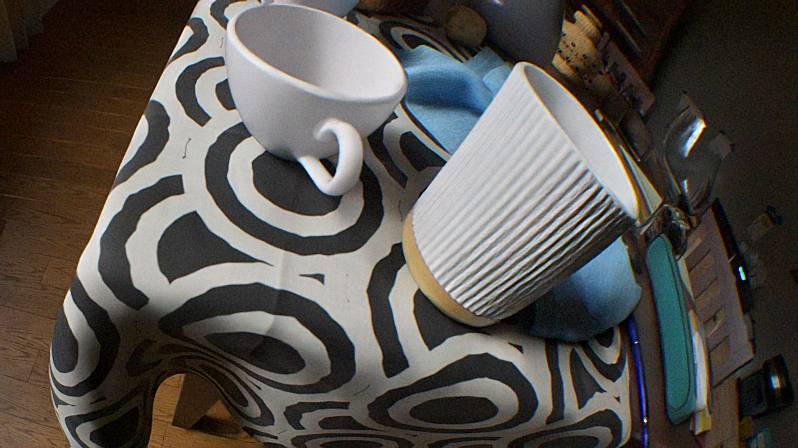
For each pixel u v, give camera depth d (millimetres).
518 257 113
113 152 1173
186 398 598
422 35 274
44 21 1491
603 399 148
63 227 1073
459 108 225
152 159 192
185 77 219
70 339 211
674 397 127
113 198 185
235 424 896
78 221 1080
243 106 166
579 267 101
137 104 1257
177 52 233
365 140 207
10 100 1275
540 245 103
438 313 167
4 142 1195
